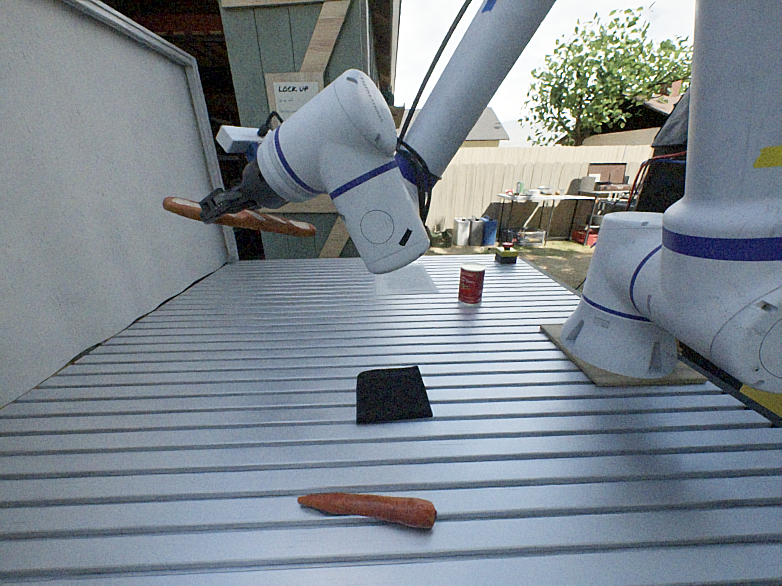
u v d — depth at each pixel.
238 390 0.538
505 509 0.347
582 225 4.784
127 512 0.349
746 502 0.355
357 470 0.394
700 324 0.354
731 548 0.309
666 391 0.523
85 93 0.672
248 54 1.250
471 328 0.734
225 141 0.389
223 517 0.342
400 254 0.369
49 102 0.601
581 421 0.464
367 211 0.351
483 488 0.370
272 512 0.347
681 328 0.386
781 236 0.283
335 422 0.474
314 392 0.540
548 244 4.498
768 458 0.403
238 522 0.338
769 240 0.289
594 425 0.457
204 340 0.697
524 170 4.462
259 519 0.340
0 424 0.472
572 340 0.634
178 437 0.445
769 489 0.364
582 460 0.403
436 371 0.582
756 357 0.318
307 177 0.367
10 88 0.532
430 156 0.444
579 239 4.667
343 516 0.342
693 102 0.320
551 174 4.481
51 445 0.435
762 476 0.381
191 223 1.044
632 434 0.441
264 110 1.329
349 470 0.394
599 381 0.533
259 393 0.536
